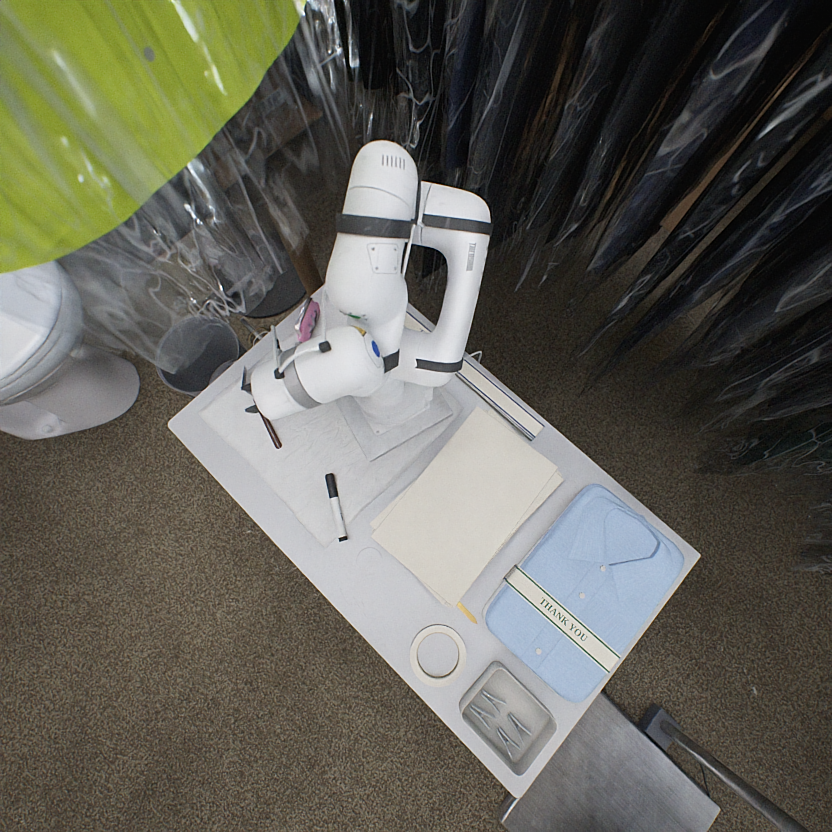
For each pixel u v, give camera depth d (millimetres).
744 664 1262
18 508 1362
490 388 915
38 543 1335
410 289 1577
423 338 635
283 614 1288
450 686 780
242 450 889
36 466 1397
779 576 1327
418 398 826
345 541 845
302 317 884
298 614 1288
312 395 502
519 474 841
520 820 1092
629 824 1092
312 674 1246
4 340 936
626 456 1422
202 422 905
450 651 795
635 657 1264
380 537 808
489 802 1168
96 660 1251
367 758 1192
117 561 1323
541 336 1532
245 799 1165
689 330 1544
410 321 954
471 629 805
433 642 799
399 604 816
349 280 471
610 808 1100
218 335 1344
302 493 868
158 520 1356
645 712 1227
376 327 556
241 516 1362
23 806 1158
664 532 854
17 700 1223
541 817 1094
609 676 786
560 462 889
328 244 1625
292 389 497
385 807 1163
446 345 613
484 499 828
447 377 645
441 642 799
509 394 927
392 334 553
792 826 755
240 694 1231
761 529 1363
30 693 1228
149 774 1179
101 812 1156
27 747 1193
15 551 1328
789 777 1190
